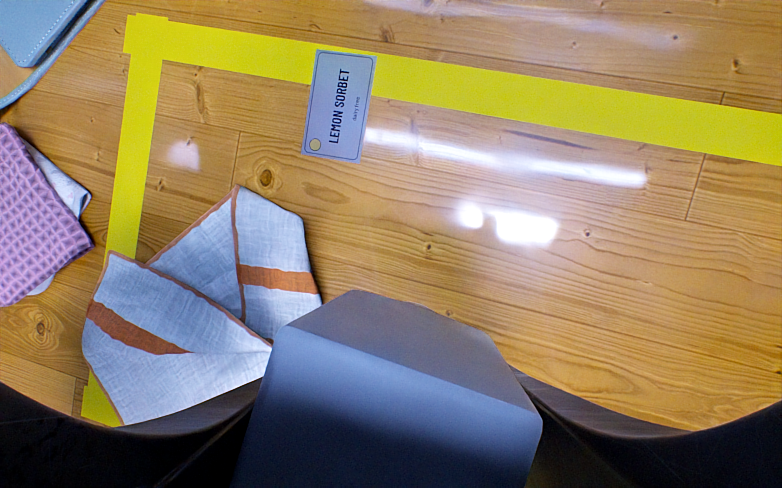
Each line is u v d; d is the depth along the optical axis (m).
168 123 0.315
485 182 0.271
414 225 0.282
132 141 0.322
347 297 0.104
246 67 0.298
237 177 0.307
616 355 0.262
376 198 0.286
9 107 0.345
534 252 0.268
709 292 0.249
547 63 0.257
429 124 0.275
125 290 0.328
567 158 0.259
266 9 0.292
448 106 0.271
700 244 0.248
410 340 0.079
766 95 0.235
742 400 0.250
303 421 0.064
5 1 0.318
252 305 0.305
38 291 0.350
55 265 0.330
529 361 0.274
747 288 0.245
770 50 0.233
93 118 0.329
